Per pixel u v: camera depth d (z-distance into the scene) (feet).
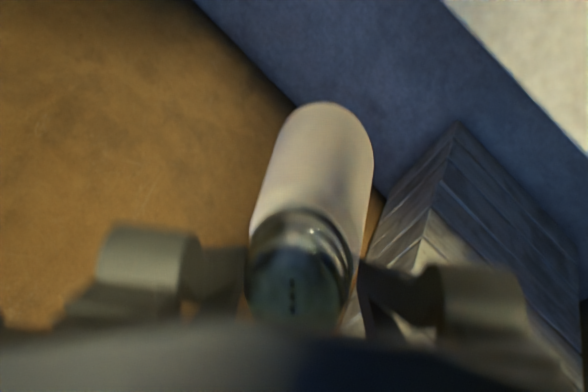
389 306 0.422
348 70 4.470
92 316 0.261
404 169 4.765
